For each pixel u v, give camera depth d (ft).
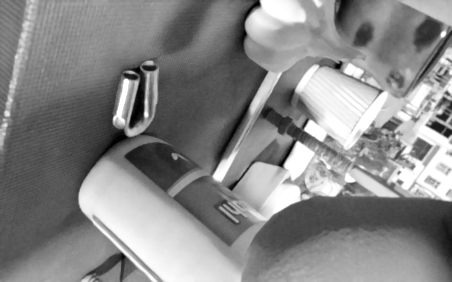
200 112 0.903
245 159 1.363
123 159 0.675
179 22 0.660
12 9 0.458
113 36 0.562
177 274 0.606
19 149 0.545
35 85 0.506
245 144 1.274
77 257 0.837
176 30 0.666
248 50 0.827
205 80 0.838
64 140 0.605
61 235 0.744
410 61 0.994
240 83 0.983
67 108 0.572
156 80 0.647
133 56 0.619
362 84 1.295
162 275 0.620
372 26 1.035
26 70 0.483
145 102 0.674
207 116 0.943
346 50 0.793
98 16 0.522
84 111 0.603
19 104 0.503
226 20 0.770
